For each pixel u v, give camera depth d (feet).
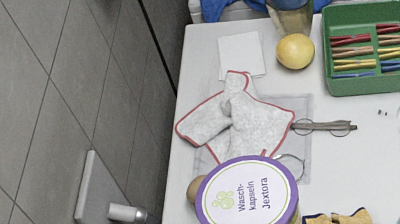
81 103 3.182
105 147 3.442
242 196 2.798
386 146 3.364
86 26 3.323
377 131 3.423
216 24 3.961
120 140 3.672
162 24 4.720
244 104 3.413
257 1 4.005
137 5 4.179
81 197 3.040
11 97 2.528
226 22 3.966
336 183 3.248
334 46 3.768
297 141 3.408
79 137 3.125
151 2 4.492
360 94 3.564
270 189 2.811
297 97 3.584
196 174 3.318
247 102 3.441
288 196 2.786
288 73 3.696
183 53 3.835
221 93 3.620
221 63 3.750
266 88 3.638
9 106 2.507
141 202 3.940
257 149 3.356
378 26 3.826
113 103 3.612
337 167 3.303
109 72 3.590
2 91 2.466
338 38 3.780
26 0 2.713
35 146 2.686
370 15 3.831
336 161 3.325
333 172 3.287
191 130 3.406
